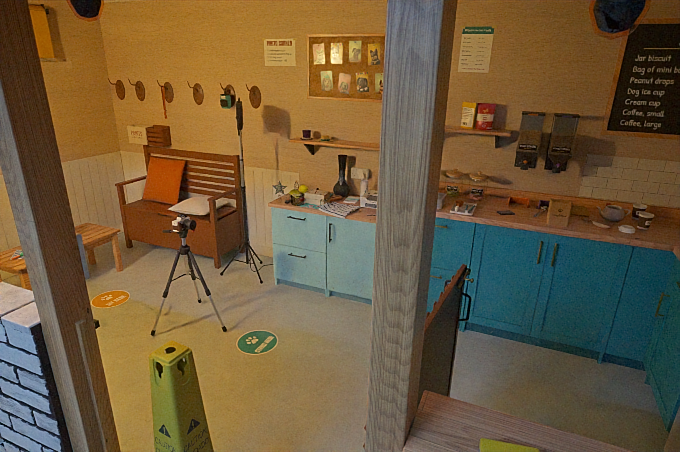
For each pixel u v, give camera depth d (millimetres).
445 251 3050
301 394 2582
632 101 2801
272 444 2242
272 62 3718
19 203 1167
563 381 2727
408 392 858
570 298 2822
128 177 4830
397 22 649
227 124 4098
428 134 683
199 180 4442
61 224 1241
